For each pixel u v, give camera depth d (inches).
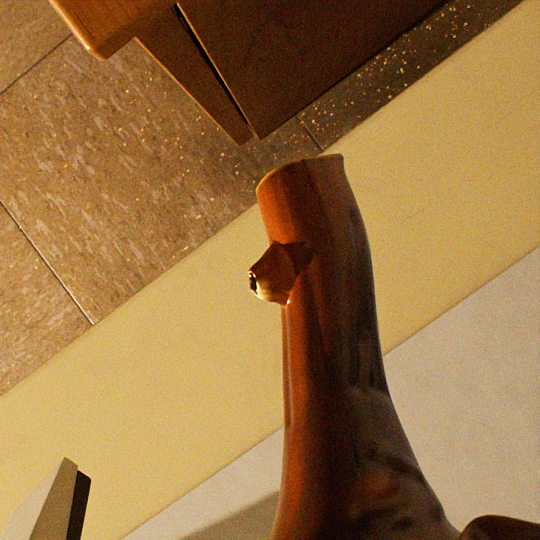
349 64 39.49
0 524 15.87
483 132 13.96
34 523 3.52
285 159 43.20
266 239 14.65
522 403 14.25
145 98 43.93
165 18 15.60
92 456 15.48
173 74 19.72
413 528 3.69
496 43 13.80
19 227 45.56
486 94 13.90
